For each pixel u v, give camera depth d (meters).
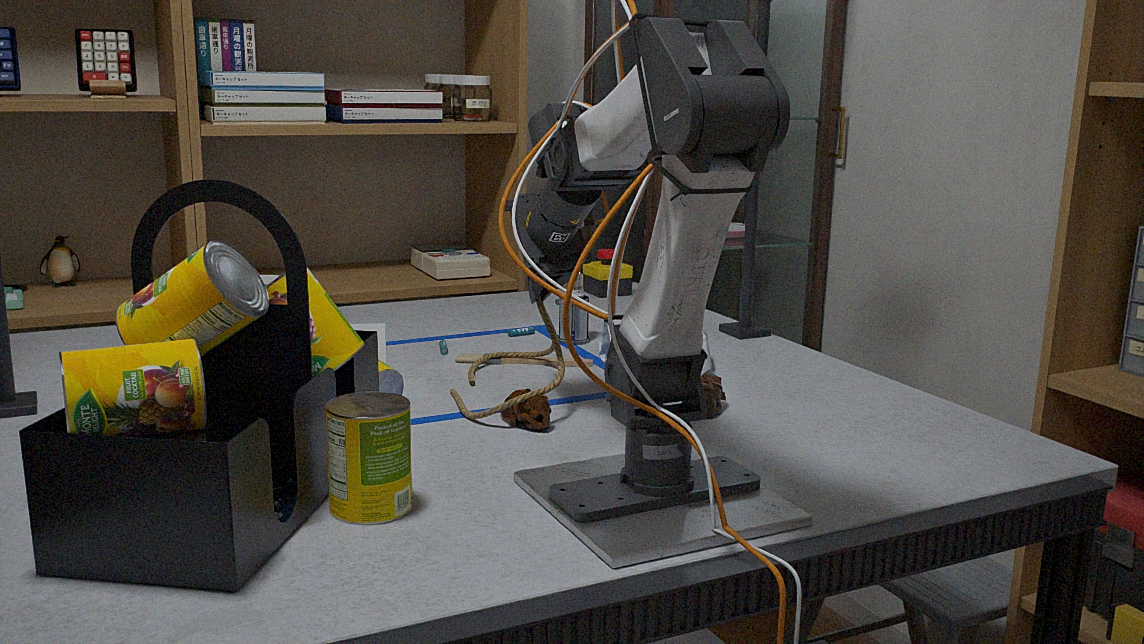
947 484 1.058
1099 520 1.076
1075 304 1.455
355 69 2.093
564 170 1.048
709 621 0.870
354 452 0.923
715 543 0.907
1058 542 1.154
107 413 0.807
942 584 1.699
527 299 1.857
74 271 1.948
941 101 1.986
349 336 1.012
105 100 1.651
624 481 0.990
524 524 0.946
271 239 2.094
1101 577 1.480
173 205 0.927
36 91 1.857
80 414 0.798
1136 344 1.464
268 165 2.060
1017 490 1.054
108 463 0.801
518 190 1.018
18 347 1.486
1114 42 1.375
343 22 2.062
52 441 0.803
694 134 0.801
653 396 0.963
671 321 0.919
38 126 1.870
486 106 1.955
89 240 1.948
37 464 0.810
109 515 0.811
